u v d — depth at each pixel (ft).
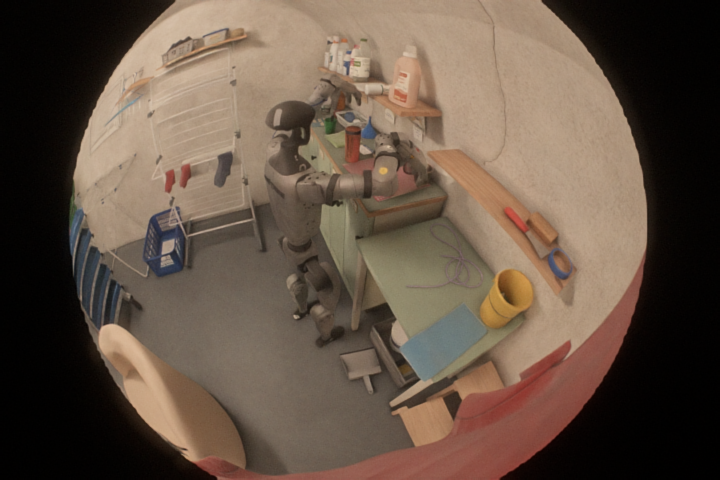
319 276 3.261
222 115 5.412
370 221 3.493
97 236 4.690
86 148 2.405
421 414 3.146
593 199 1.300
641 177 0.357
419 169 2.669
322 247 6.690
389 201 3.496
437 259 3.244
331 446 3.126
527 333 2.545
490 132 2.425
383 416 3.701
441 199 3.710
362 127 5.169
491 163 2.653
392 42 2.986
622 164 0.703
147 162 4.943
